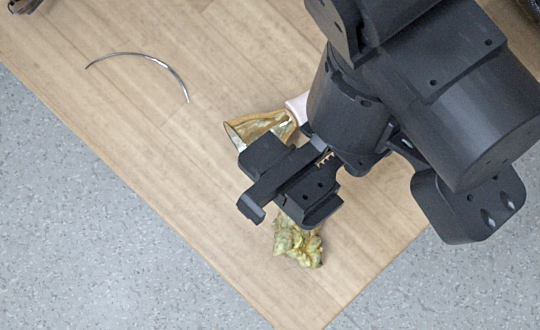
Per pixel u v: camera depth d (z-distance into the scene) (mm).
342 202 605
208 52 769
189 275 1653
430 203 561
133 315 1655
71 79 770
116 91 770
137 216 1651
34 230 1653
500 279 1651
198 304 1654
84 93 770
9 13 769
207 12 769
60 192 1651
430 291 1652
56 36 770
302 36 769
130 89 770
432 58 475
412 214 771
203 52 769
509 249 1650
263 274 773
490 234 560
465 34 475
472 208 556
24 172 1651
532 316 1652
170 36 769
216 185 772
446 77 473
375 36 446
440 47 475
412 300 1652
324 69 552
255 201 575
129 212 1651
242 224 772
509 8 768
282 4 768
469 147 479
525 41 768
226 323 1655
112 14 769
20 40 770
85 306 1655
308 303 773
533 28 768
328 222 772
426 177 555
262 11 768
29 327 1656
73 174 1650
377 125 561
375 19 434
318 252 757
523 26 768
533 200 1648
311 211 591
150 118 771
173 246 1652
